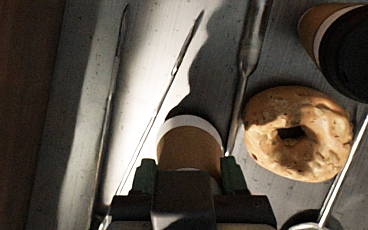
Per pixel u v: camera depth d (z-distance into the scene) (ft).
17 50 0.890
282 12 0.989
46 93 1.187
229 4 1.025
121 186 1.108
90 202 1.239
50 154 1.257
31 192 1.287
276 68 1.013
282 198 1.057
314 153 0.942
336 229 1.027
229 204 0.612
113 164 1.195
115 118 1.170
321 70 0.701
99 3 1.132
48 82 1.180
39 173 1.281
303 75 0.996
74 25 1.166
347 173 0.961
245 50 0.979
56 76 1.209
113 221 0.617
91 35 1.154
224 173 0.737
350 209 1.009
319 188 1.024
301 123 0.950
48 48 1.103
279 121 0.939
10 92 0.909
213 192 0.761
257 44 0.963
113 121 1.174
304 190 1.036
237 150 1.074
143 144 1.155
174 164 0.838
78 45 1.172
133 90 1.140
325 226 0.998
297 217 1.052
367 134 0.971
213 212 0.514
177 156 0.862
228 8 1.027
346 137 0.899
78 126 1.212
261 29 0.956
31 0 0.900
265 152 0.973
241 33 1.026
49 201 1.285
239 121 1.061
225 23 1.035
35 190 1.295
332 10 0.757
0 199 1.014
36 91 1.091
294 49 0.993
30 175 1.229
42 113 1.196
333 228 1.028
